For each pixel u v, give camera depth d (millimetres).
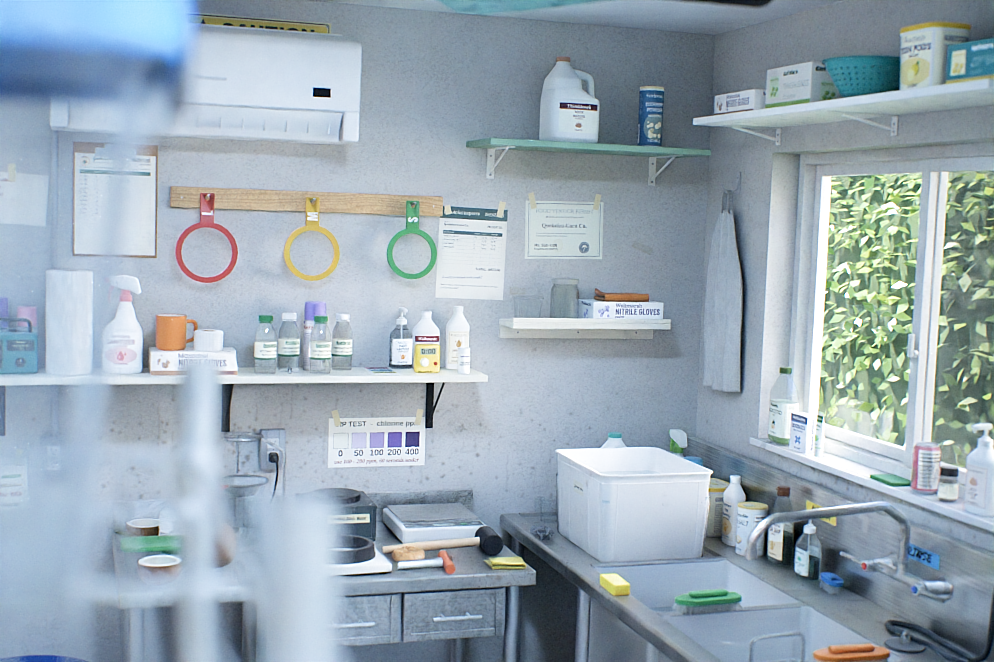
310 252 3826
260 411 3826
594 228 4092
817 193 3809
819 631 3152
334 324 3868
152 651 3796
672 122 4140
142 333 3588
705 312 4092
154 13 466
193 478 828
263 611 517
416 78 3873
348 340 3782
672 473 3570
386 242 3893
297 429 3865
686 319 4222
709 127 4182
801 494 3548
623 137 4094
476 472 4051
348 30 3798
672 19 3873
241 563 585
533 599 4151
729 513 3744
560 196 4048
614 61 4060
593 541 3606
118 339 3543
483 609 3431
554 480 4134
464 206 3956
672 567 3556
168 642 3808
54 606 3699
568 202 4058
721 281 4015
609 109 4071
